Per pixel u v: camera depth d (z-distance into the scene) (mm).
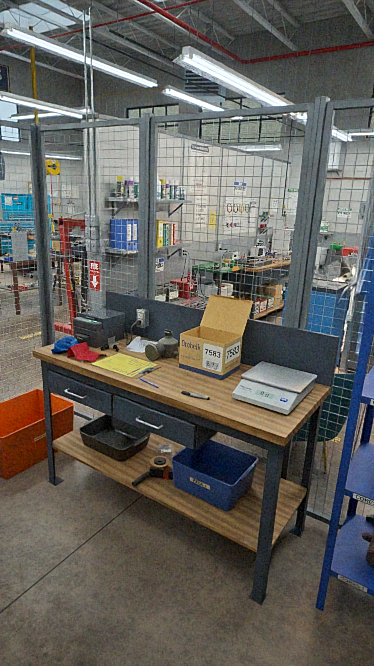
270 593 2026
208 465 2498
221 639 1804
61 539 2291
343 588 2068
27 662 1685
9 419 3144
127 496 2640
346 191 8990
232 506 2156
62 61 11861
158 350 2342
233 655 1742
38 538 2291
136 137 4375
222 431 1859
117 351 2489
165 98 10875
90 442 2601
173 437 2016
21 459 2798
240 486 2177
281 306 6879
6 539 2276
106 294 2865
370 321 1542
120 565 2145
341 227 9208
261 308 6423
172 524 2429
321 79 8772
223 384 2111
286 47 9006
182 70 10441
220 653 1748
